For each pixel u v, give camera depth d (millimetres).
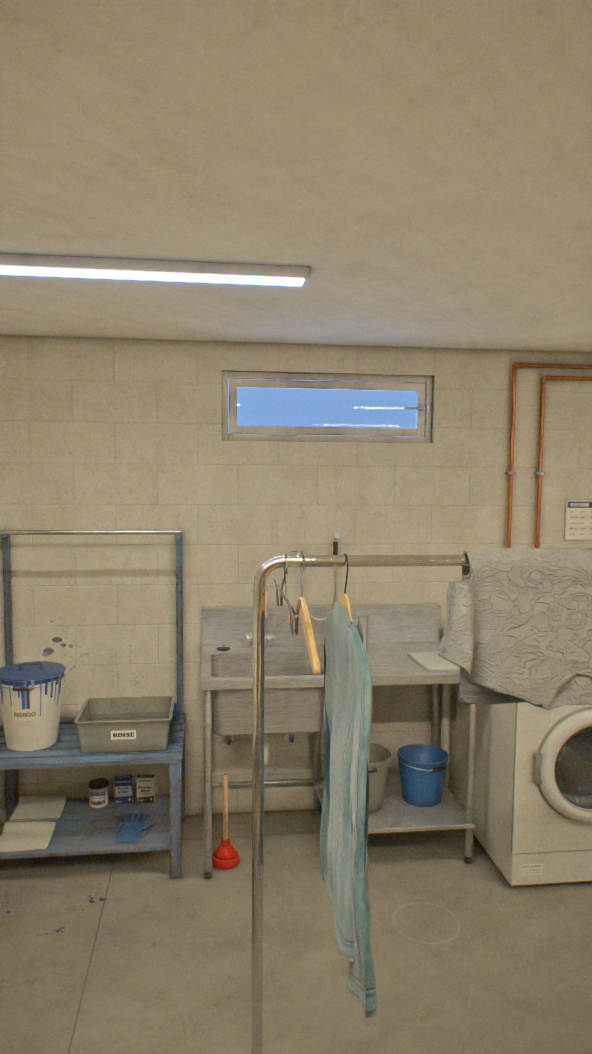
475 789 3519
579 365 3774
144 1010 2403
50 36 1054
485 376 3754
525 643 1532
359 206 1724
